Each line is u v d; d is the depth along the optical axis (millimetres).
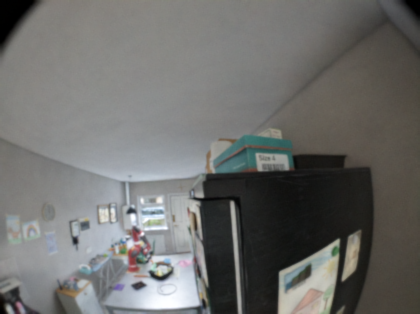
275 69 587
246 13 294
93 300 1087
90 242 1919
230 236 214
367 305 275
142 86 620
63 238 1226
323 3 173
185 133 1320
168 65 522
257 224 227
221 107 947
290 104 860
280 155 364
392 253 259
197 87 715
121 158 1780
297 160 407
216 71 605
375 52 224
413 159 208
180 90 720
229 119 1132
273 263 226
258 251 222
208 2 247
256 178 237
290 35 369
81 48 255
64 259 1110
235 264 213
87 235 1877
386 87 252
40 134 610
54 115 528
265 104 926
